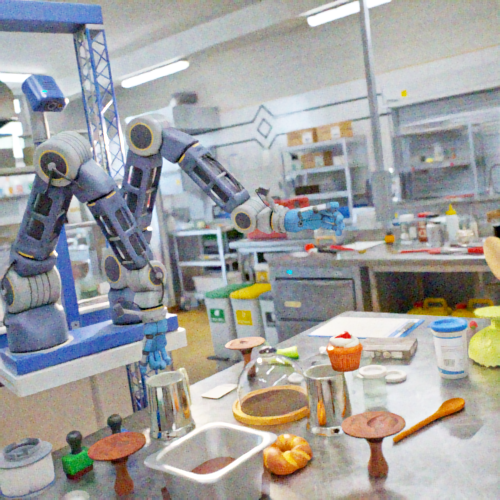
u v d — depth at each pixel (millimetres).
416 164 6343
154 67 7584
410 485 982
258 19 6322
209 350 5072
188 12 6306
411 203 6314
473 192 6412
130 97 9836
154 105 9495
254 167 8376
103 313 1830
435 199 6421
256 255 4843
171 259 6783
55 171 1246
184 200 9418
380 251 3375
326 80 7398
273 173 8177
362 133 7195
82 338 1498
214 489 909
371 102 3737
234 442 1056
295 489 1017
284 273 3564
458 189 6514
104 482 1135
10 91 4674
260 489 989
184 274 6905
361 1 3663
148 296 1365
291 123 7840
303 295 3474
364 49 3706
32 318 1431
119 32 6718
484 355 1465
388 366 1563
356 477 1030
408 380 1446
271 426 1286
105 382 2924
